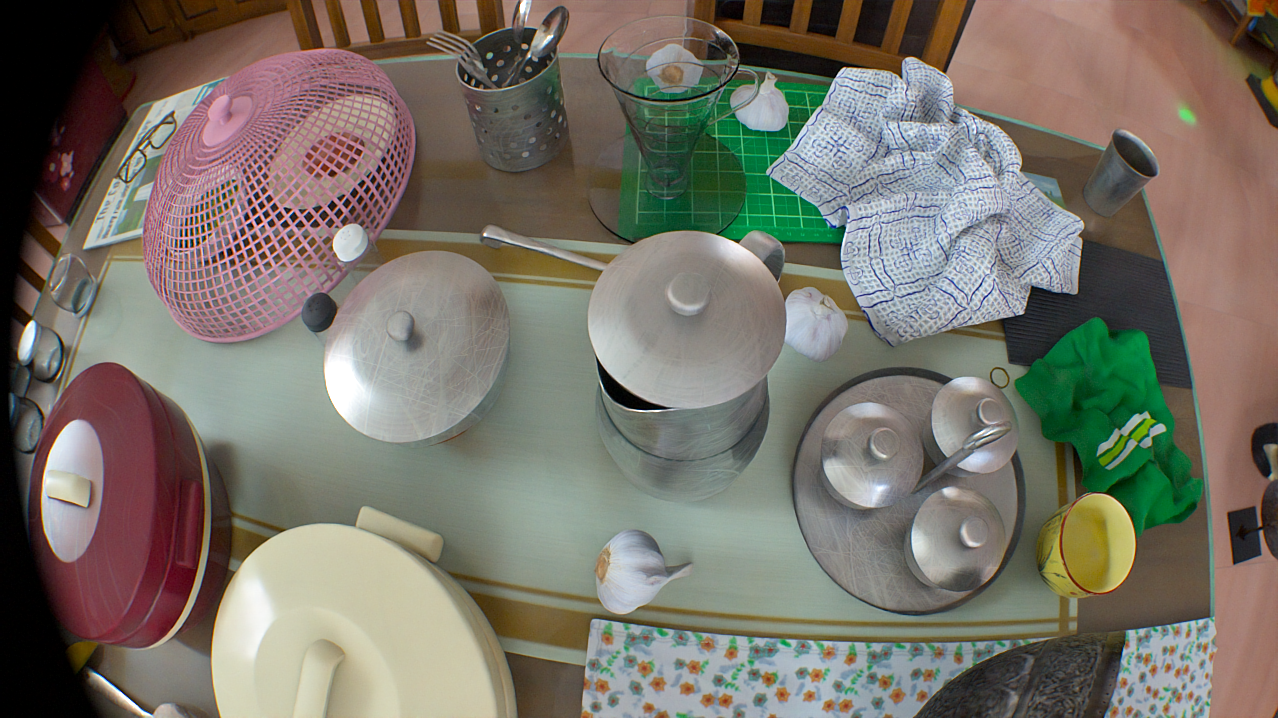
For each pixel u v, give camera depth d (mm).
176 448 359
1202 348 1502
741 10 1052
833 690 440
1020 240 599
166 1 1600
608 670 437
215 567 392
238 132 456
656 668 440
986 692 319
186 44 1848
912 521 456
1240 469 1356
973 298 539
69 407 317
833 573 477
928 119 661
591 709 423
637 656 443
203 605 379
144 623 300
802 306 515
